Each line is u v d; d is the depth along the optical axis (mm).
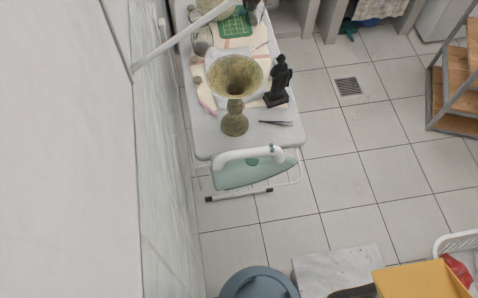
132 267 400
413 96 2411
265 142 1235
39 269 196
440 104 2301
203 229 1982
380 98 2401
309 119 2321
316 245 1942
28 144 205
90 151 314
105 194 339
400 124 2305
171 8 2218
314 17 2480
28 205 194
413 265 1135
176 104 1728
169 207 814
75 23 328
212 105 1306
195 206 2045
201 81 1329
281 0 2759
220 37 1464
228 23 1497
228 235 1967
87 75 340
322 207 2043
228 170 1123
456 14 2399
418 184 2110
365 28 2705
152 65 916
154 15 1130
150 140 677
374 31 2690
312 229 1983
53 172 232
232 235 1967
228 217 2014
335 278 1625
